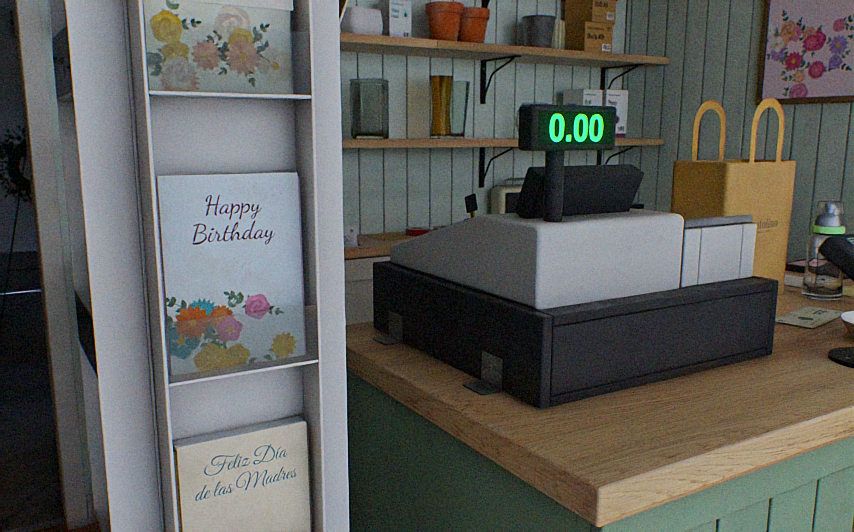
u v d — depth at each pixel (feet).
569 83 10.051
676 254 3.062
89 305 2.376
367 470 3.597
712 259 3.184
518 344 2.755
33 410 10.888
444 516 2.992
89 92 1.885
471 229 3.035
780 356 3.332
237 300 2.090
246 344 2.122
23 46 6.696
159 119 1.972
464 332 3.065
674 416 2.623
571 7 9.546
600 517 2.109
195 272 2.019
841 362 3.211
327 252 2.297
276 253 2.130
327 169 2.251
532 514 2.480
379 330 3.760
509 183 9.810
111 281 1.987
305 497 2.310
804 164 8.344
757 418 2.606
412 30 8.716
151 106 1.957
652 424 2.550
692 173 4.320
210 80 1.972
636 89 10.342
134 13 1.831
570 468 2.214
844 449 2.826
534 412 2.658
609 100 9.668
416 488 3.177
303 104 2.092
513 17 9.412
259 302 2.124
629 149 10.025
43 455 9.370
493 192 9.427
